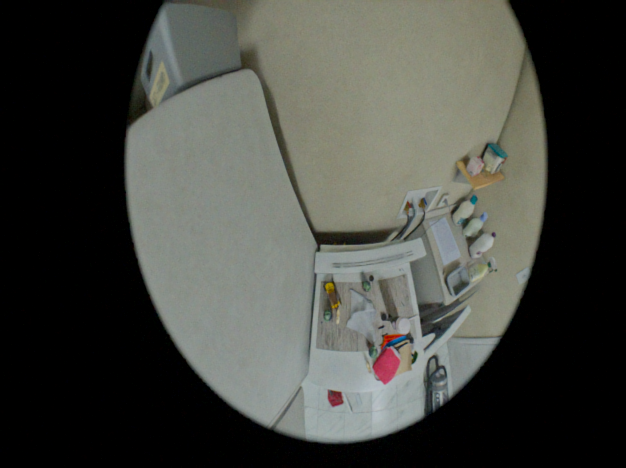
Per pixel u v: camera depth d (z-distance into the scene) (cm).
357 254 67.9
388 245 71.1
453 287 40.7
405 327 26.9
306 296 48.8
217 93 13.5
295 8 24.7
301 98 41.3
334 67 35.3
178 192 6.8
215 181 13.6
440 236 68.6
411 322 36.0
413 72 32.9
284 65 34.7
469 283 33.8
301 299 42.4
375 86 37.7
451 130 41.8
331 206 75.9
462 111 35.6
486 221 44.6
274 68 34.9
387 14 24.5
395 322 32.7
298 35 29.6
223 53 14.2
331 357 31.1
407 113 41.4
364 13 25.4
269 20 25.7
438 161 52.4
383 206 74.3
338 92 39.9
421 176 58.9
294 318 32.6
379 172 58.6
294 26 27.9
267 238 27.4
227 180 16.4
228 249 14.4
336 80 37.6
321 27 28.4
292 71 36.0
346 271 61.4
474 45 19.3
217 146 14.2
